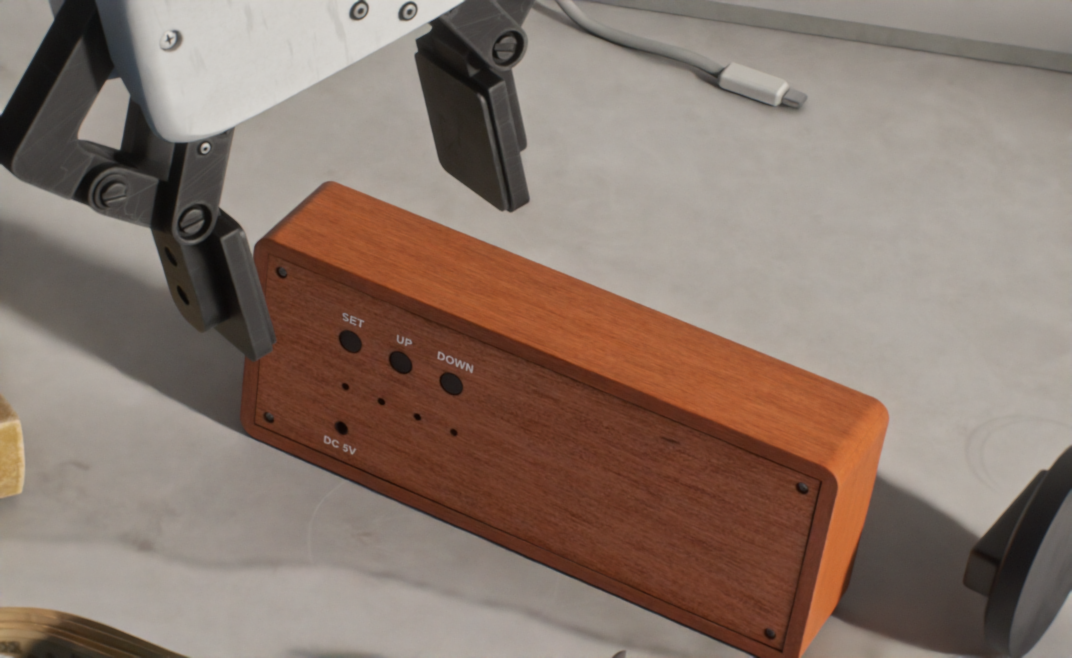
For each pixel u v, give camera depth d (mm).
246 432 909
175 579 854
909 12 1127
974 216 1047
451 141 774
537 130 1058
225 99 692
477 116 753
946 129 1090
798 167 1059
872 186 1055
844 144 1074
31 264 963
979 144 1085
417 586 864
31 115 684
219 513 879
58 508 872
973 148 1082
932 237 1034
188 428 907
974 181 1065
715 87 1094
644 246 1010
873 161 1068
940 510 918
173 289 743
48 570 851
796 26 1131
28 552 856
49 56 686
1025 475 936
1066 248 1038
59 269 962
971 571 846
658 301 986
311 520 881
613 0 1131
